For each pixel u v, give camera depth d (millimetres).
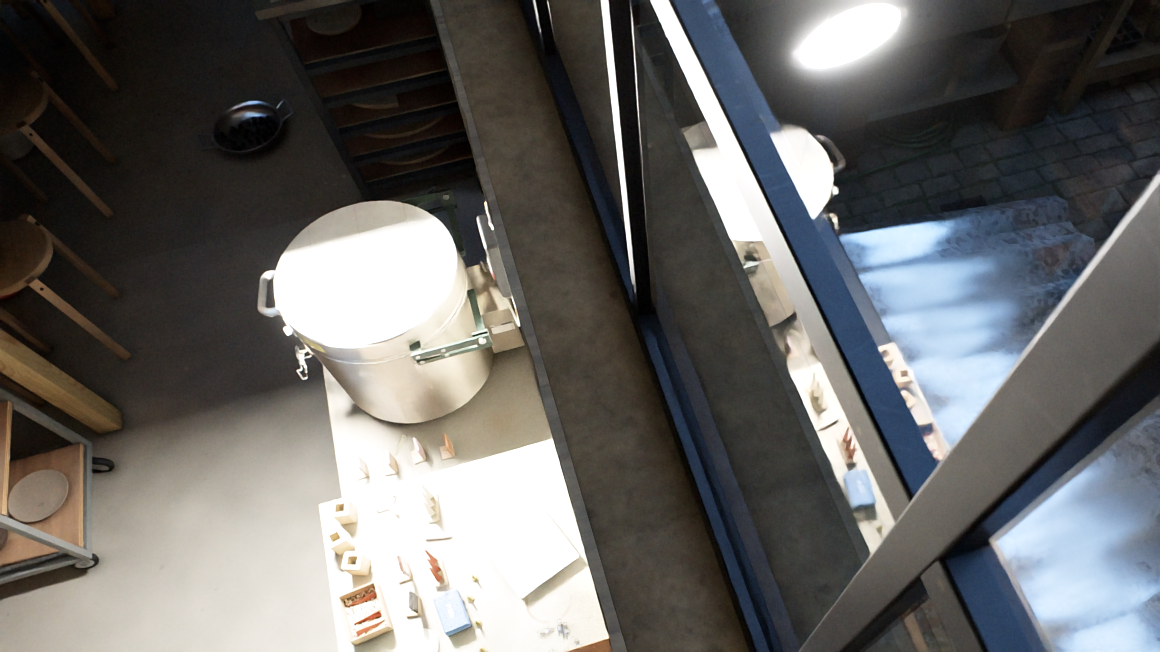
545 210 888
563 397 784
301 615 2478
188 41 3641
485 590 1627
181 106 3459
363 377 1720
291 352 2901
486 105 960
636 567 708
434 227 1725
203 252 3108
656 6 365
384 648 1579
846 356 262
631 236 671
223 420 2783
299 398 2816
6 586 2535
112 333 2950
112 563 2562
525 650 1573
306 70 2574
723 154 328
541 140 933
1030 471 170
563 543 1652
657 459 754
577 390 787
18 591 2527
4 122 2785
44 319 2983
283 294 1655
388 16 2665
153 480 2687
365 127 2834
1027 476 173
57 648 2446
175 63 3578
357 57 2596
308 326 1619
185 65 3572
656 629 684
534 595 1621
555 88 920
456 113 3039
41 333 2955
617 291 839
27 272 2496
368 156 2957
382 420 1973
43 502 2469
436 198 1842
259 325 2955
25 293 3037
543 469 1742
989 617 224
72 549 2374
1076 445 160
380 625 1587
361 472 1905
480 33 1018
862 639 353
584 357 803
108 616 2487
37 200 3239
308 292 1656
